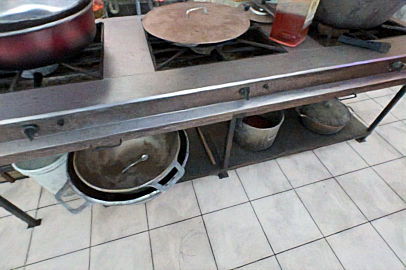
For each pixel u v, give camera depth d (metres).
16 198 1.433
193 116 0.957
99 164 1.312
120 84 0.879
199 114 0.964
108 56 1.031
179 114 0.954
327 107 1.667
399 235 1.304
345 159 1.681
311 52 1.082
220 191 1.485
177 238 1.278
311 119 1.628
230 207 1.409
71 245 1.245
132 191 1.081
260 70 0.964
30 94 0.827
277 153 1.562
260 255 1.222
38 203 1.411
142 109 0.896
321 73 0.993
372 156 1.704
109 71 0.943
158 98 0.836
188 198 1.448
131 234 1.289
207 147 1.566
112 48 1.085
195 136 1.663
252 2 1.492
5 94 0.826
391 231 1.319
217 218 1.360
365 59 1.041
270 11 1.316
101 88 0.859
